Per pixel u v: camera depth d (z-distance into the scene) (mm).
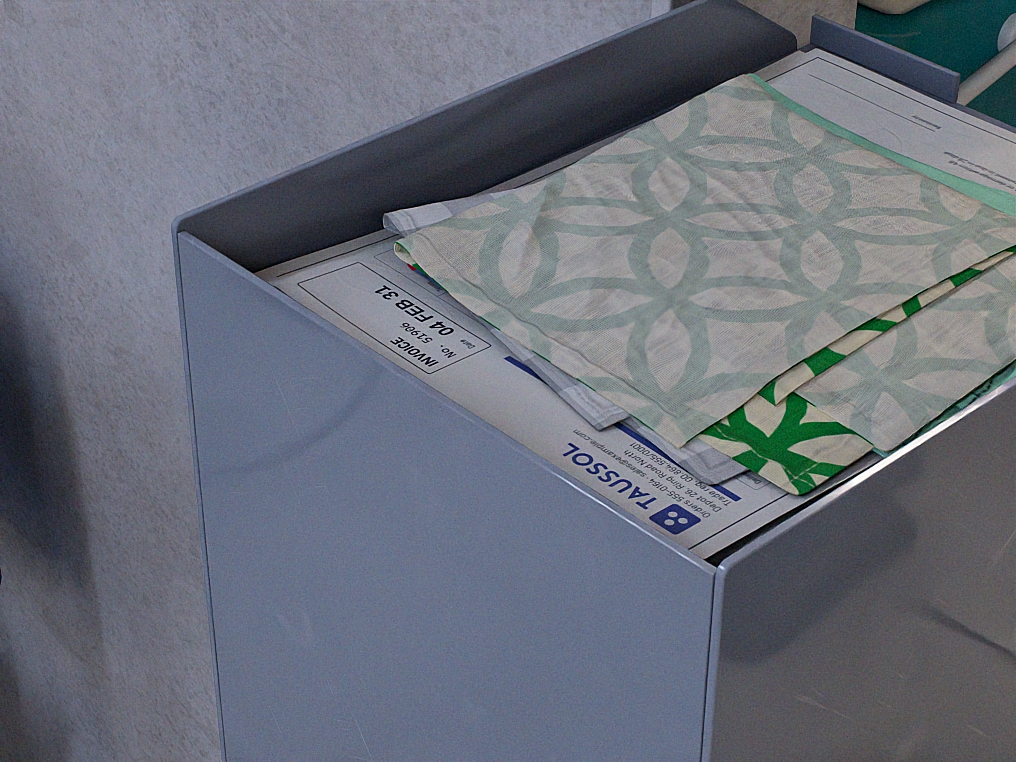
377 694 758
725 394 692
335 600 754
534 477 635
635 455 676
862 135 860
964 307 731
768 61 927
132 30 1288
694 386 695
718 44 898
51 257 1490
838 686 661
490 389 705
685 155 808
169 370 1421
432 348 726
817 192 785
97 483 1577
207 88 1248
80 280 1470
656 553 605
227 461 773
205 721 1594
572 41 989
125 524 1567
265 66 1192
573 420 691
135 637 1632
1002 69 1166
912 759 721
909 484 638
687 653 613
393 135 789
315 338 696
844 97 886
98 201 1405
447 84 1073
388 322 738
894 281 735
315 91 1164
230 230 753
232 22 1201
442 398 657
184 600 1540
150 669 1634
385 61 1105
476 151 823
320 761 811
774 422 684
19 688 1866
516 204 774
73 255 1463
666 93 888
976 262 747
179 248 739
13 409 1642
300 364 709
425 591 706
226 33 1210
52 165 1436
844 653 655
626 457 675
